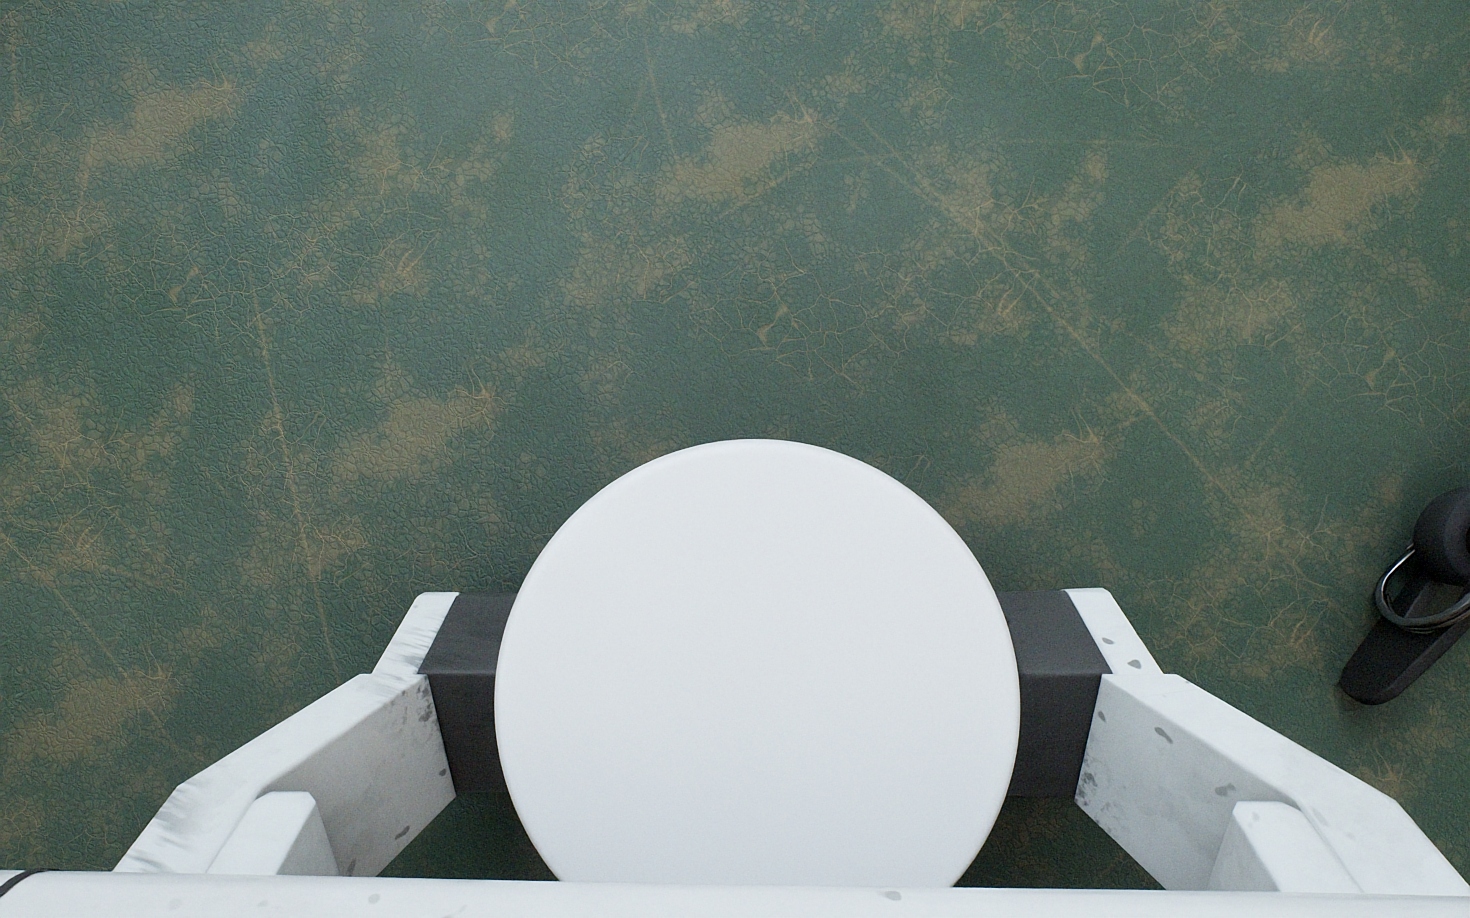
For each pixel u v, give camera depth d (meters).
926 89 0.119
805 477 0.086
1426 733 0.112
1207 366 0.116
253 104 0.121
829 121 0.119
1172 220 0.117
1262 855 0.064
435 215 0.119
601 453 0.117
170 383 0.119
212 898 0.057
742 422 0.117
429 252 0.119
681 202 0.119
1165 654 0.113
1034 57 0.119
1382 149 0.117
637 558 0.086
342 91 0.121
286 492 0.118
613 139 0.119
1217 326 0.116
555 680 0.085
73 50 0.122
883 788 0.084
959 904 0.054
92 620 0.117
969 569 0.085
